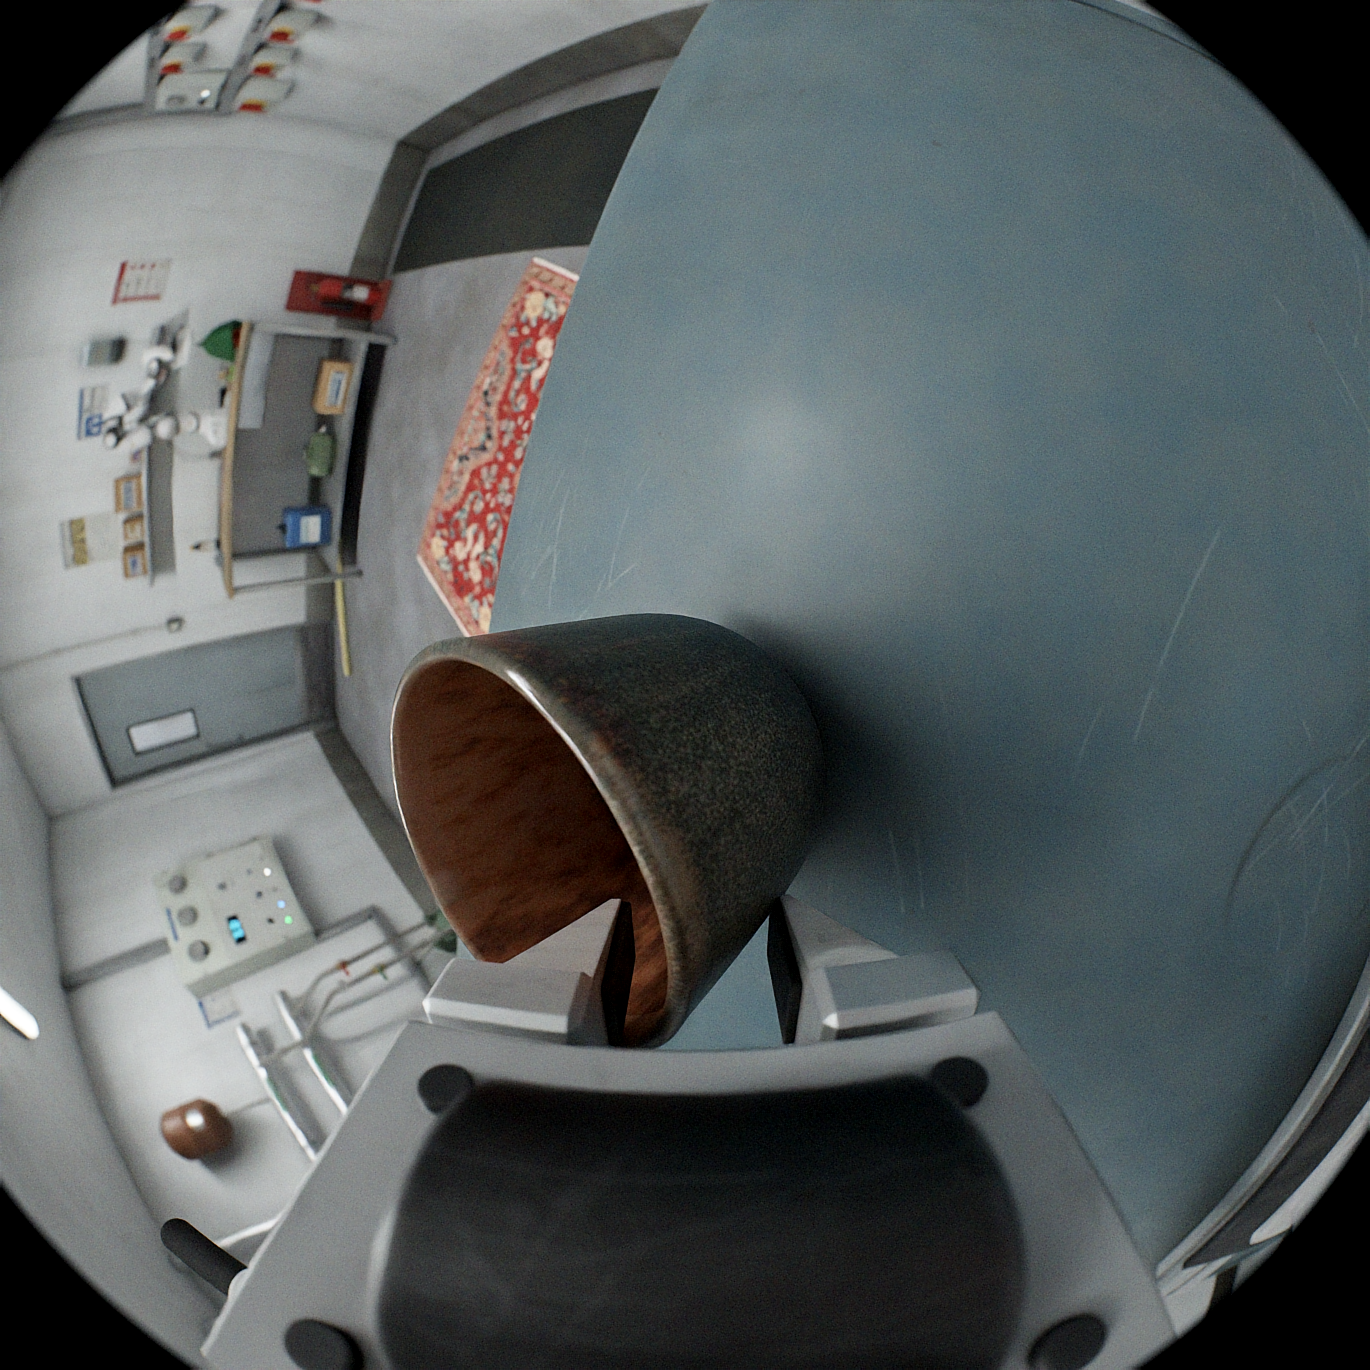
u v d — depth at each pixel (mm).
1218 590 59
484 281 1563
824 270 94
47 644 1408
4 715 1174
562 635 81
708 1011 177
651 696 73
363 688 3087
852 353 97
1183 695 68
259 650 2901
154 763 2430
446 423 1871
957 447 90
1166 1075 66
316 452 2250
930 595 102
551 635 80
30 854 1172
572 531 164
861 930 129
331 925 2346
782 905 89
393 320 2061
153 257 930
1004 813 99
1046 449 78
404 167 1645
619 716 65
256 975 1892
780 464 116
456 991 55
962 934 110
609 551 156
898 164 71
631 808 57
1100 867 85
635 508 146
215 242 1175
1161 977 73
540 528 173
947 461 92
